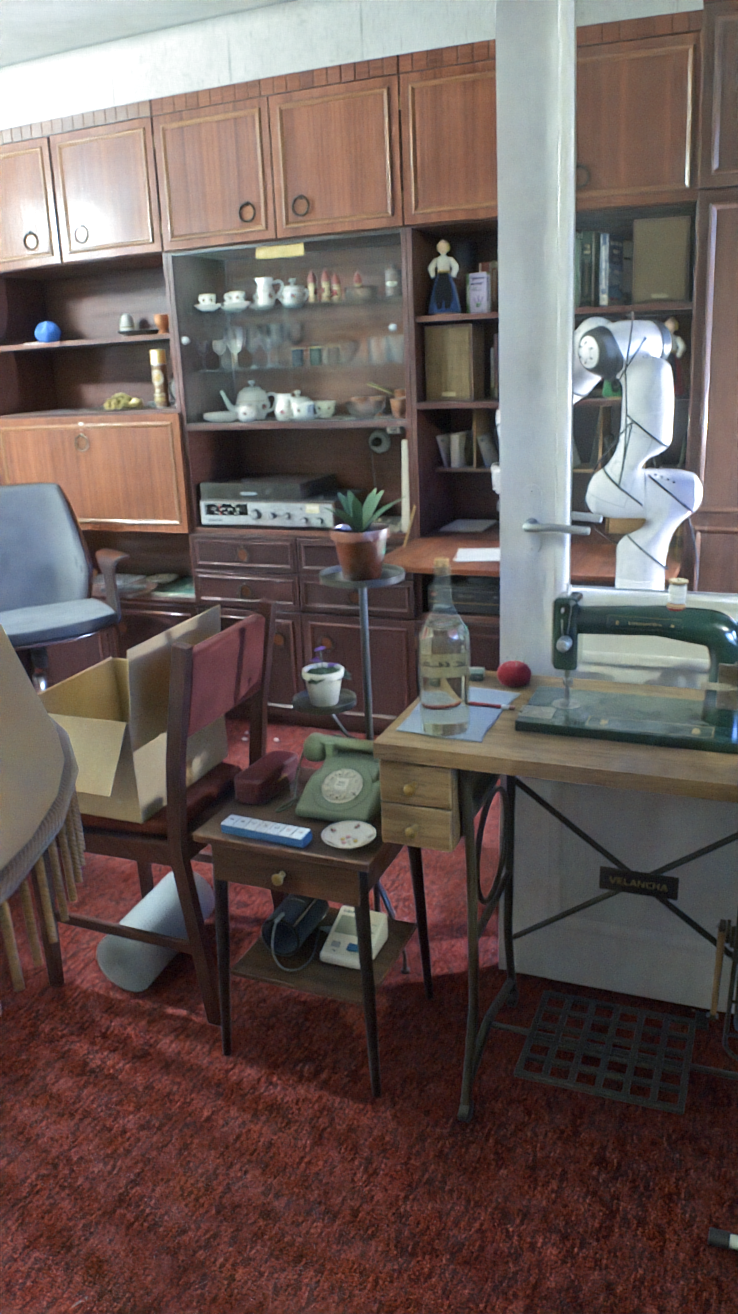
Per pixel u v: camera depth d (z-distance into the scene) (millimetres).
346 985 1815
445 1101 1776
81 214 3321
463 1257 1451
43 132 3279
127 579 4109
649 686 1723
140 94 3523
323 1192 1584
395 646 3365
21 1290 1415
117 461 3581
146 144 3146
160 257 3377
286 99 2922
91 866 2691
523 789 1823
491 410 3367
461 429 3430
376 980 1826
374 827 1757
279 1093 1814
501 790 1750
